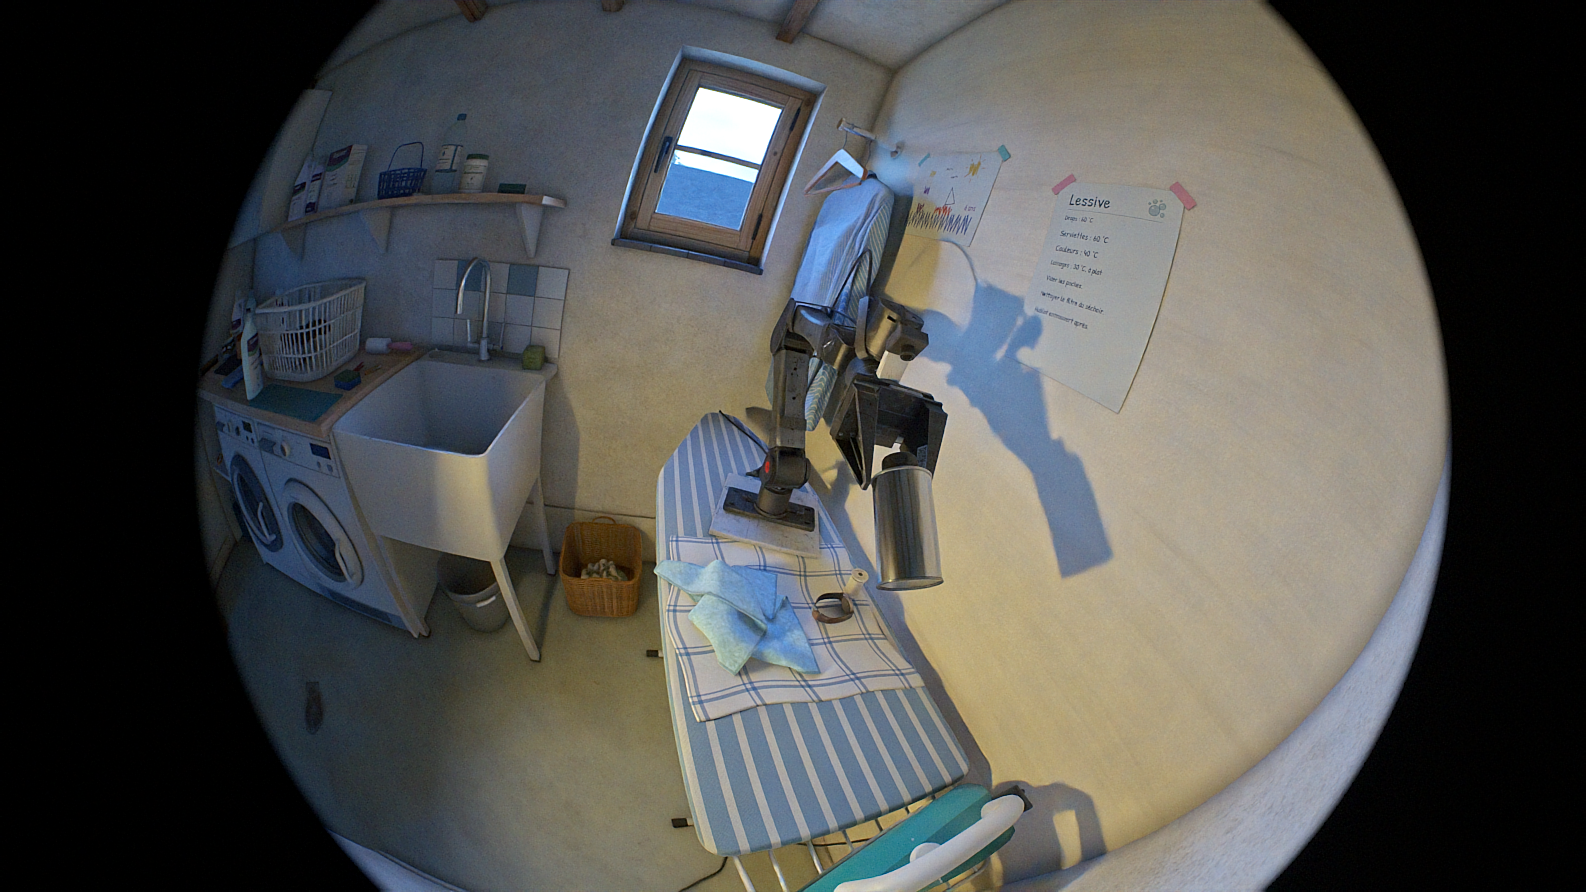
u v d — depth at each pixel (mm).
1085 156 372
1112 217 351
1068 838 241
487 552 716
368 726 329
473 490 626
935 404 422
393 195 459
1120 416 357
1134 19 183
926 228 732
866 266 790
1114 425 364
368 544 550
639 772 809
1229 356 232
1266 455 192
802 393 753
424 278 752
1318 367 132
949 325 653
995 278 554
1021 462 487
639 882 472
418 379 802
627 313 1118
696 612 506
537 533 1364
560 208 867
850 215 904
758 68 852
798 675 484
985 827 223
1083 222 395
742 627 511
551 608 1194
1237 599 196
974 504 557
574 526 1353
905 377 761
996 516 514
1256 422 204
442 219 690
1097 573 356
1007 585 474
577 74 638
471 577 1022
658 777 819
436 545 650
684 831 683
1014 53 452
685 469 847
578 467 1312
